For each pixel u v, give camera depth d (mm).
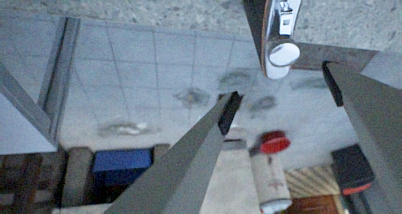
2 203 1625
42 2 238
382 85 65
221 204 1912
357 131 62
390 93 60
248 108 1897
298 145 2662
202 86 1591
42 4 240
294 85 1766
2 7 236
